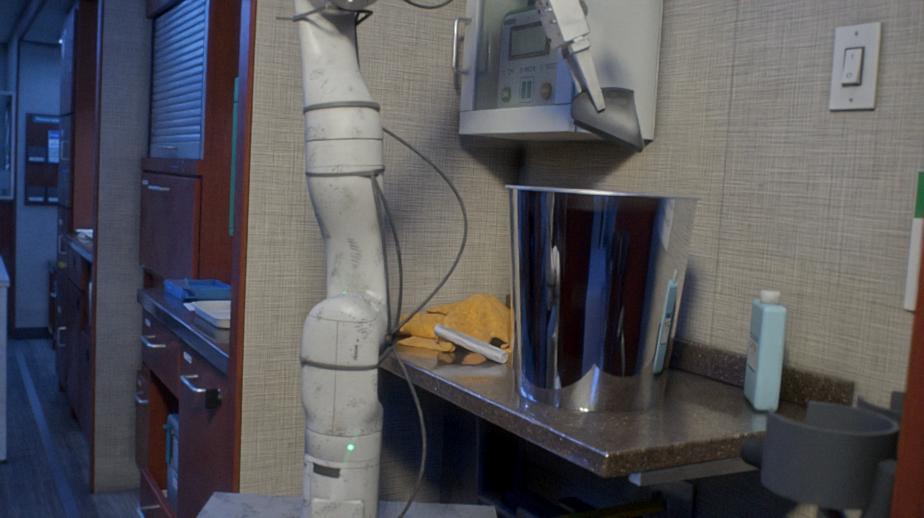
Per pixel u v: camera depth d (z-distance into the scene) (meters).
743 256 1.366
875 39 1.159
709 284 1.426
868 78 1.169
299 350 1.691
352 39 1.063
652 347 1.163
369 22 1.691
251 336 1.640
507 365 1.417
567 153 1.755
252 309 1.636
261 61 1.594
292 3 1.611
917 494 0.563
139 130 3.277
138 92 3.261
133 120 3.262
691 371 1.437
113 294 3.293
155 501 2.364
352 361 1.002
